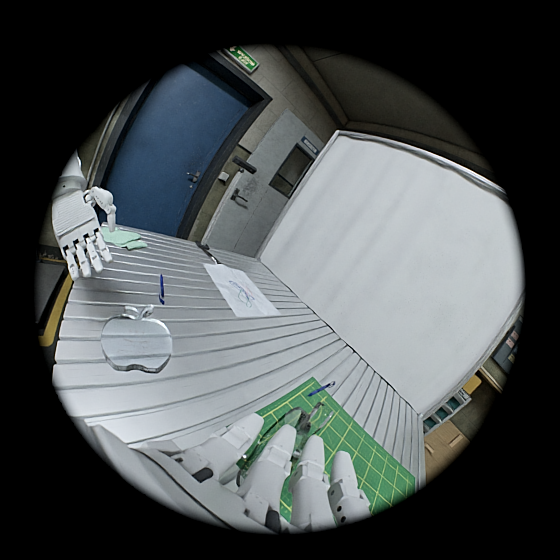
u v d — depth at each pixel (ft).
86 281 0.749
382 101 3.036
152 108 2.220
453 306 1.532
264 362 1.265
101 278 0.883
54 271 1.884
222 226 4.998
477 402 2.014
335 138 2.658
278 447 0.199
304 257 3.023
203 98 2.787
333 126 5.080
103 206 0.513
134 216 3.965
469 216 1.342
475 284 1.332
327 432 0.902
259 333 1.555
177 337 1.020
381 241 2.219
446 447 1.971
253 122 3.712
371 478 0.600
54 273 1.863
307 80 3.095
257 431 0.219
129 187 3.330
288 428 0.269
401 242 2.046
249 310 1.796
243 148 4.204
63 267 2.158
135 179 3.315
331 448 0.785
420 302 1.841
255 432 0.212
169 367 0.787
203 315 1.331
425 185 1.750
